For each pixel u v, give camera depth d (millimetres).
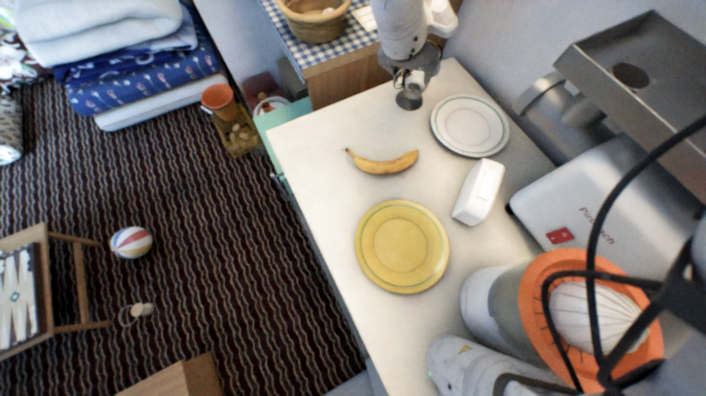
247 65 1493
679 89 301
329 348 1155
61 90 1746
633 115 268
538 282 304
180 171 1502
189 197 1439
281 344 1162
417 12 314
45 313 938
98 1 1125
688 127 130
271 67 1579
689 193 301
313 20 518
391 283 453
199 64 1469
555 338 214
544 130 413
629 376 160
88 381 1107
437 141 584
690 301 97
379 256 481
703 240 97
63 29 1108
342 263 481
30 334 904
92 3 1119
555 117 389
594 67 281
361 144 581
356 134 592
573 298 268
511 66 575
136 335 1176
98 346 1158
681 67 315
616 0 379
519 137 588
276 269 1288
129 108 1512
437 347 399
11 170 1508
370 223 497
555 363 259
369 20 621
